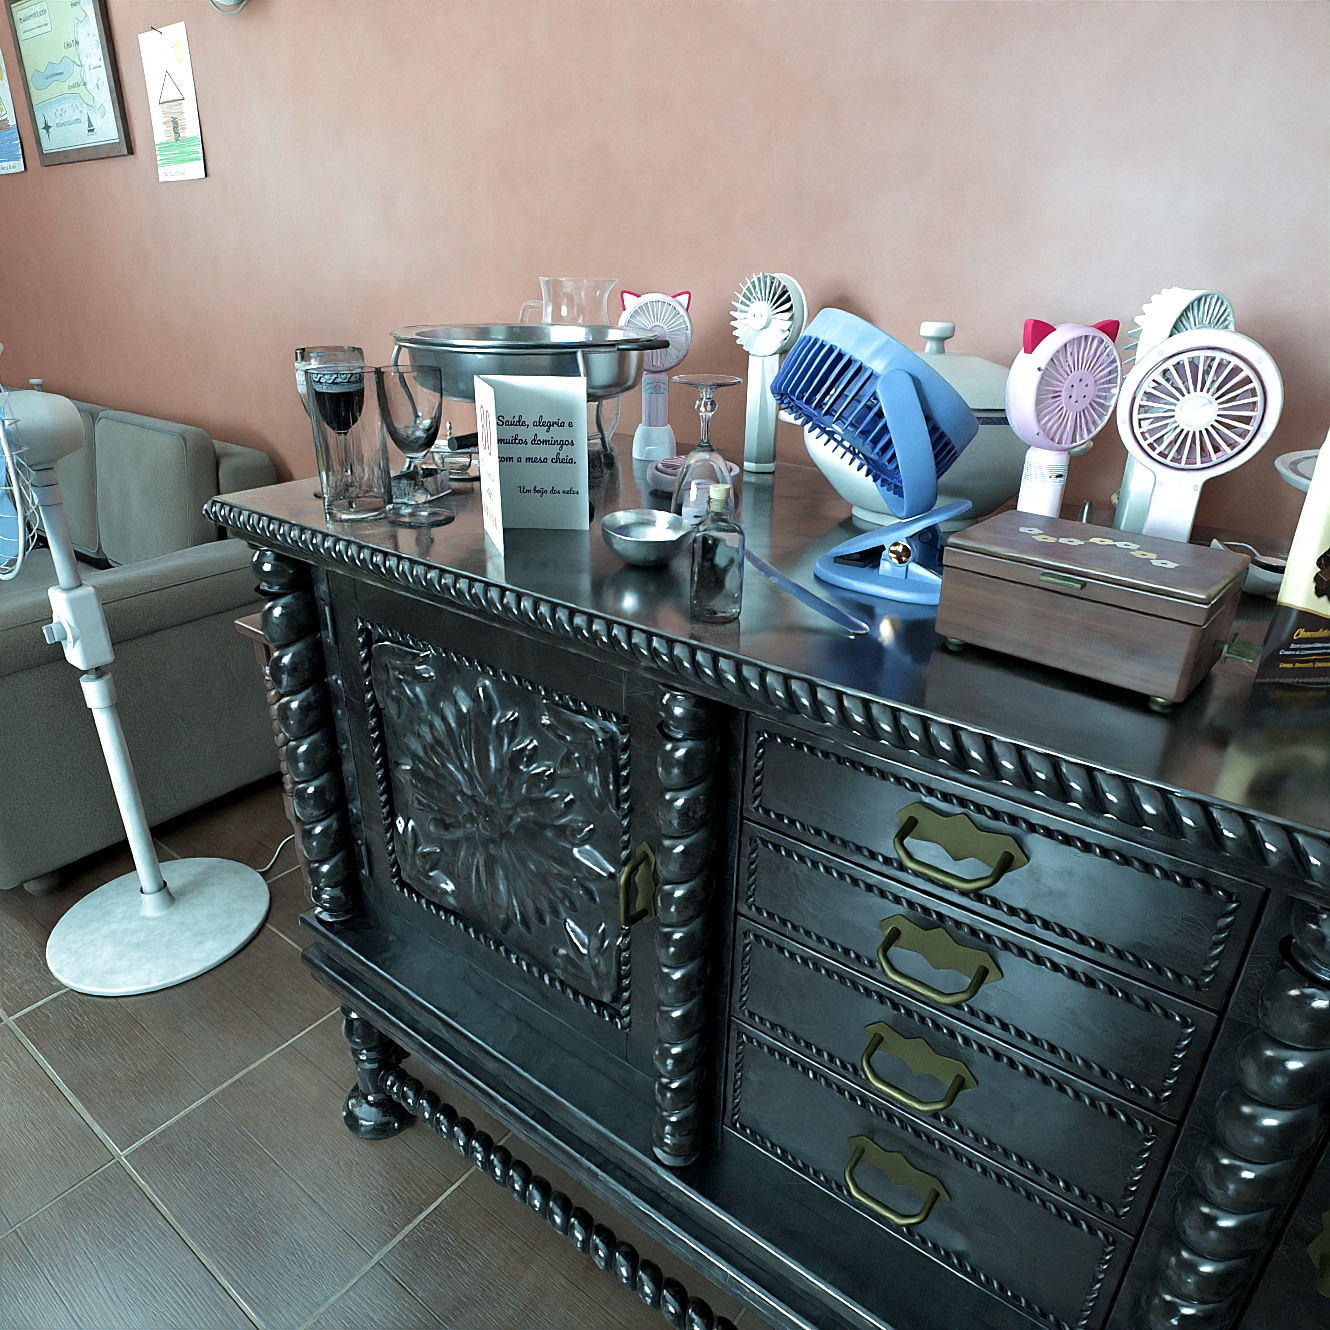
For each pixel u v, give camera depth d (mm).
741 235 1274
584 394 859
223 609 1929
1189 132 931
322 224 1811
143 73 2019
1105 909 593
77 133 2253
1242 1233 556
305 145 1766
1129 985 600
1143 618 554
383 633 999
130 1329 1096
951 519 913
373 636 1036
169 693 1888
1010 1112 694
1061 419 727
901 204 1130
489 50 1430
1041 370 702
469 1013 1106
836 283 1214
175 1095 1413
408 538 876
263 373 2110
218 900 1794
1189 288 976
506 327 1139
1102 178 991
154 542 2079
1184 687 552
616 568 802
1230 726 544
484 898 1057
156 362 2403
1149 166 962
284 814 2136
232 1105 1399
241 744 2054
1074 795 502
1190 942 565
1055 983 634
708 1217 888
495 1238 1216
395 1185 1284
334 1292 1146
